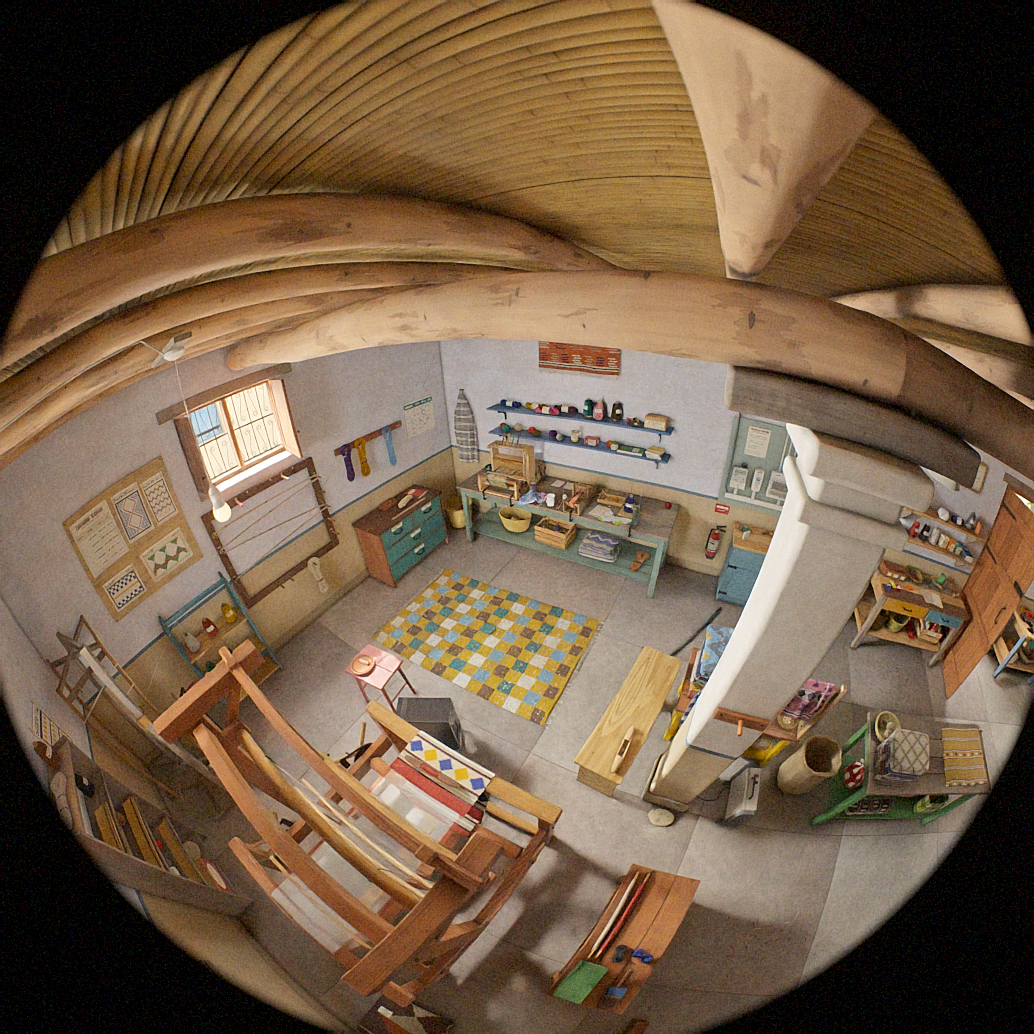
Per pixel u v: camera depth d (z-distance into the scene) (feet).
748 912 3.218
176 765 5.195
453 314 3.516
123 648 5.280
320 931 2.211
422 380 13.381
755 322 2.148
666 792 5.766
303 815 2.557
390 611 11.799
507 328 3.372
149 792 4.209
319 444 10.266
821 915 2.218
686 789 5.379
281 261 2.468
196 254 0.800
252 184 0.844
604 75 0.497
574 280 2.806
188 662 6.604
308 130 0.613
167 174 0.392
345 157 0.954
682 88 0.472
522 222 2.551
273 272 2.436
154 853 1.992
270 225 1.009
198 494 7.197
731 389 2.519
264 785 3.710
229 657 3.302
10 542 2.017
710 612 10.929
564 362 11.348
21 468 2.215
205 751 2.584
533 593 12.343
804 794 5.278
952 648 5.873
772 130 0.259
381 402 11.977
